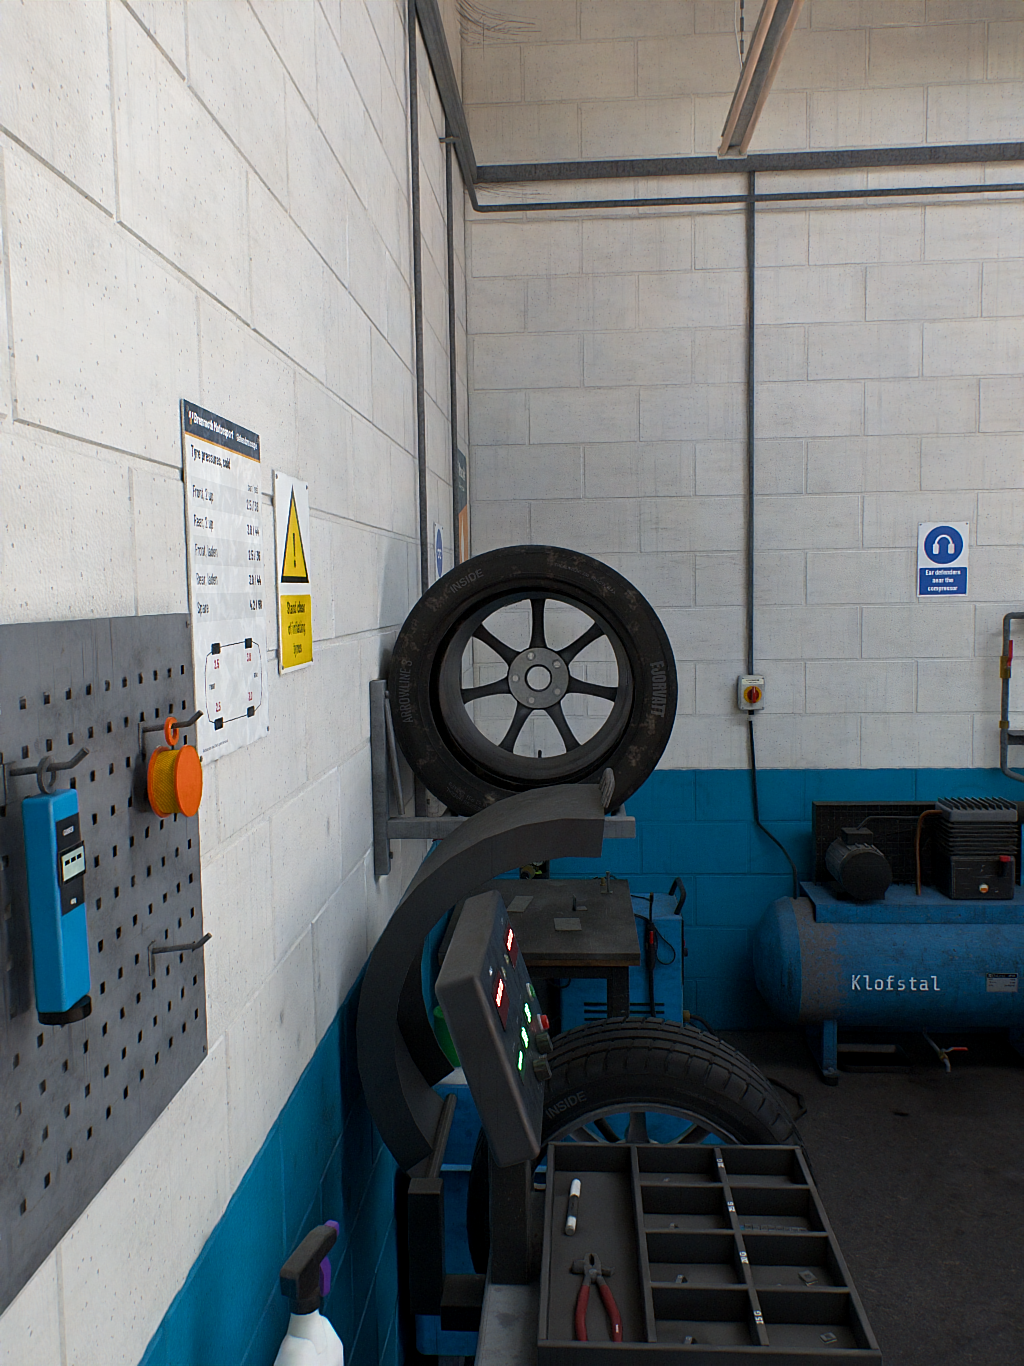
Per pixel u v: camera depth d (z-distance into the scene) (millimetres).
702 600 4559
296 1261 1225
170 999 1143
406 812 2836
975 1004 4098
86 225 1015
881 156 4312
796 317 4441
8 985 822
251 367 1524
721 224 4429
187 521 1257
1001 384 4414
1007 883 4181
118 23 1093
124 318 1098
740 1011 4694
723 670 4578
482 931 1647
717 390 4485
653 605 4573
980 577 4482
